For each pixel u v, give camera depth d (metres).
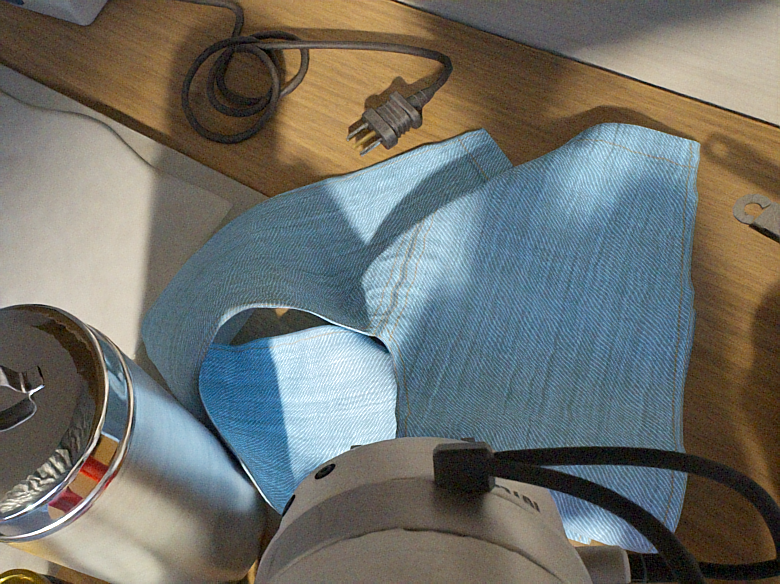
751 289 0.495
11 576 0.504
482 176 0.583
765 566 0.190
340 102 0.655
